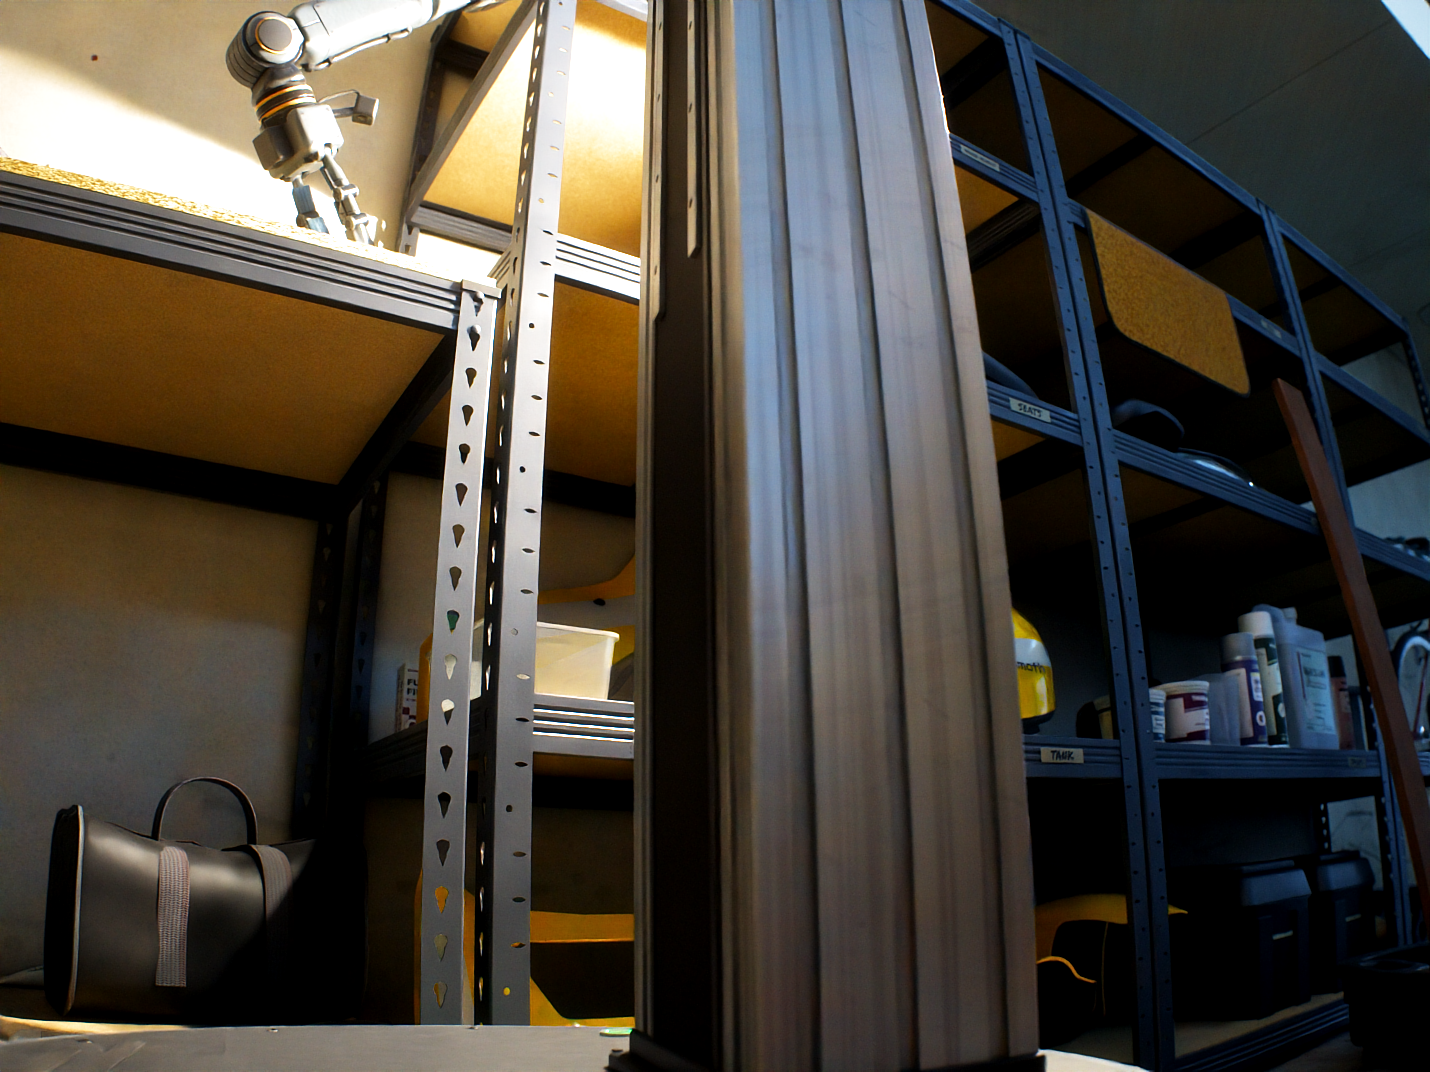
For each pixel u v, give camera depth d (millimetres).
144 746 1208
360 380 1124
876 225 433
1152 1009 1204
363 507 1439
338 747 1352
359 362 1084
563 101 1091
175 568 1294
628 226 1722
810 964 328
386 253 912
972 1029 333
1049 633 2229
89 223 762
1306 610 2586
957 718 370
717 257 432
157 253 789
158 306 950
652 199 564
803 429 387
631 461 1590
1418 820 1595
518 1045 499
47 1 1369
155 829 952
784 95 441
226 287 928
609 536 1687
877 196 439
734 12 450
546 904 1448
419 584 1485
